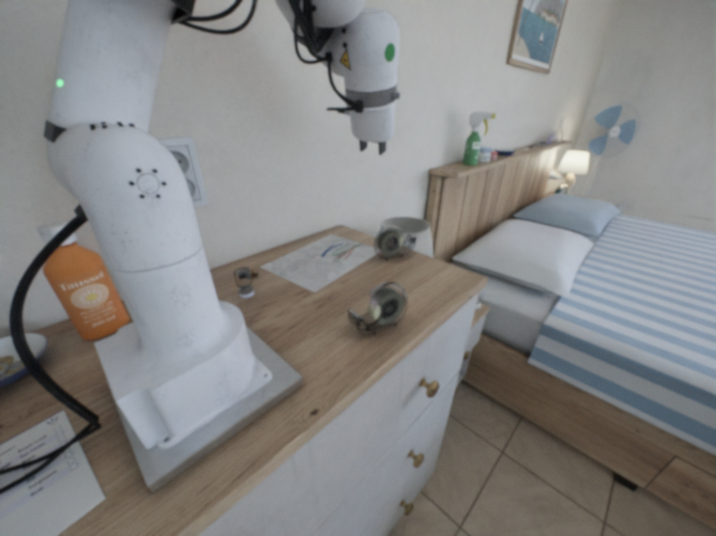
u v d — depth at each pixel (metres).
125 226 0.227
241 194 0.642
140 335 0.294
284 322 0.486
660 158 2.396
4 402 0.351
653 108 2.324
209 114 0.544
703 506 0.863
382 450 0.541
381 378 0.429
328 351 0.429
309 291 0.567
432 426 0.743
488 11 1.045
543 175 2.090
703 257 1.432
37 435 0.314
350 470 0.468
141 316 0.272
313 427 0.331
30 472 0.276
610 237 1.650
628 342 0.912
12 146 0.388
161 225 0.241
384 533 0.791
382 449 0.539
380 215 1.013
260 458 0.298
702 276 1.270
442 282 0.594
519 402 1.203
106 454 0.299
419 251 0.856
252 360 0.372
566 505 0.974
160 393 0.268
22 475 0.279
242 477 0.282
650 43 2.210
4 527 0.242
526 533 0.910
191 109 0.522
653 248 1.523
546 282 1.105
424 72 0.919
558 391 1.068
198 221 0.598
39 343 0.414
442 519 0.946
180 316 0.280
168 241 0.250
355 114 0.454
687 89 2.163
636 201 2.597
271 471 0.303
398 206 1.069
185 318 0.284
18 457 0.293
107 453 0.300
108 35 0.271
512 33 1.208
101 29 0.267
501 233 1.378
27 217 0.422
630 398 0.905
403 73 0.857
